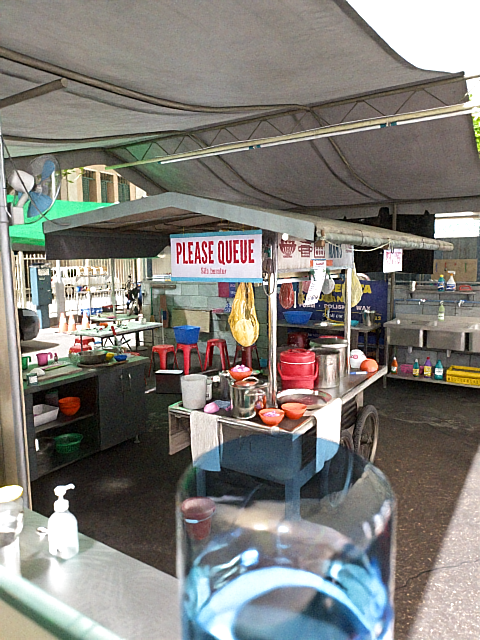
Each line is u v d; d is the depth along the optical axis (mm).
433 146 4223
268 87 2337
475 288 5979
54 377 3559
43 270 11672
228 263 2391
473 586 2396
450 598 2314
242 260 2343
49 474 3721
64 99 2369
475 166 4466
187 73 2045
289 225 1656
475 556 2636
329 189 5629
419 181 5069
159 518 3065
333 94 3084
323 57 1920
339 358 3259
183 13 1493
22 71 2006
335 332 6512
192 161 5352
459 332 5522
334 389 3192
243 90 2376
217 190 6000
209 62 1915
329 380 3214
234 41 1715
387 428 4633
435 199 6040
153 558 2654
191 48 1769
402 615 2207
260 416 2506
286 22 1575
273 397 2711
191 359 7992
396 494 3339
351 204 6673
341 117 4103
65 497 3354
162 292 8915
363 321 6508
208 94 2437
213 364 7587
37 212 2457
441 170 4643
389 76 2396
